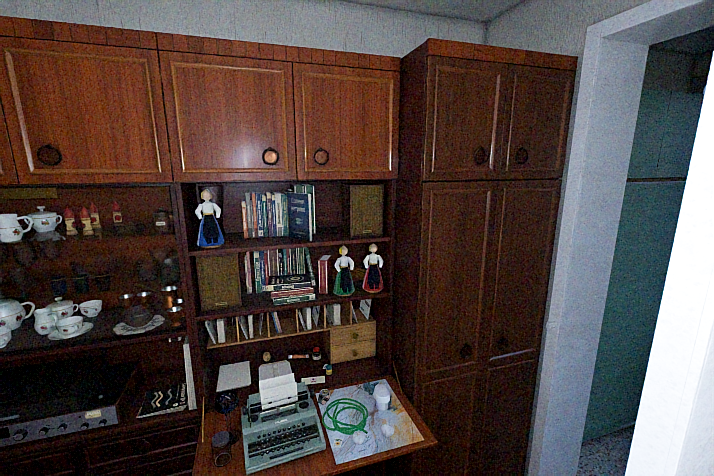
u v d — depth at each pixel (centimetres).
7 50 99.5
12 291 144.2
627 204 180.4
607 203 148.5
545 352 163.7
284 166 131.3
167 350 169.6
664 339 31.3
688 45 225.1
